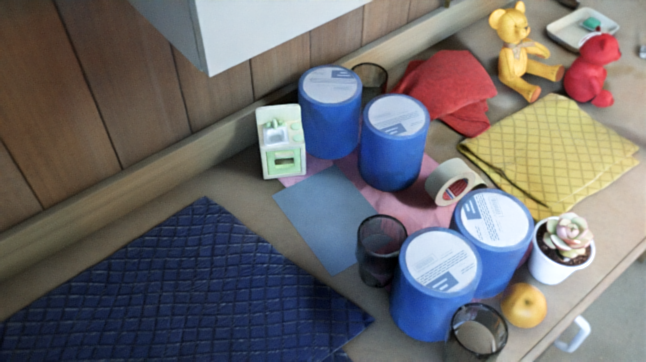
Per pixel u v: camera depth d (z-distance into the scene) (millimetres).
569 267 895
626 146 1170
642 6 1522
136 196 1039
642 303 1951
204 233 1009
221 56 684
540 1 1530
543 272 947
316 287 949
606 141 1180
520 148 1165
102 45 832
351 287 962
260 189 1095
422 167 1136
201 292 937
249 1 660
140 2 755
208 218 1030
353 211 1062
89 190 973
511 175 1112
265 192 1091
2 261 927
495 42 1409
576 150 1164
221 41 669
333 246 1012
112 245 1008
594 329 1886
